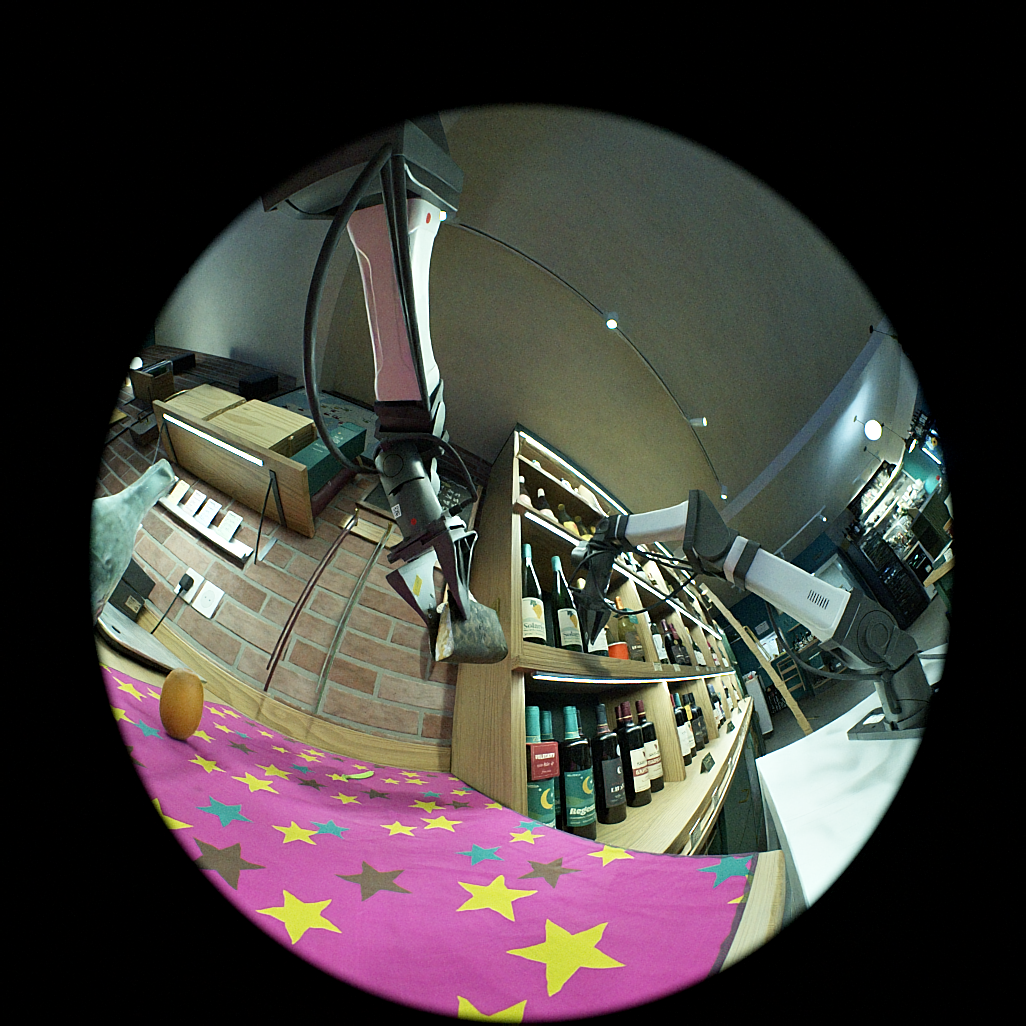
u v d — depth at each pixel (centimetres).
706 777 31.9
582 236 41.0
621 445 139.1
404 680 47.5
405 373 14.9
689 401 106.8
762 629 278.9
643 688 65.0
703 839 13.4
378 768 26.8
